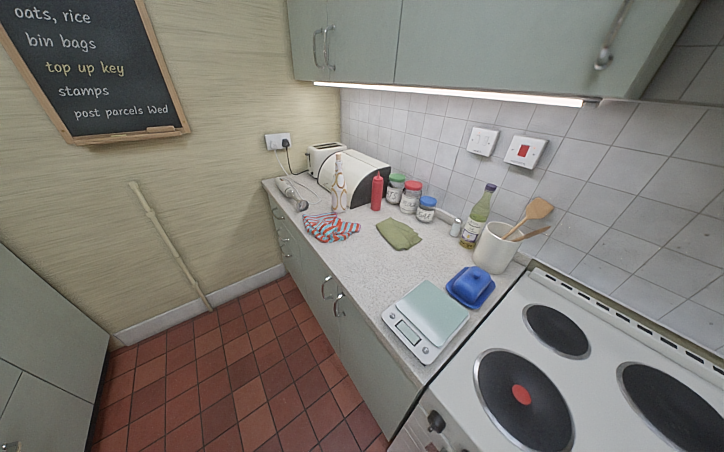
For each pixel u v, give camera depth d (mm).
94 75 742
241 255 1476
